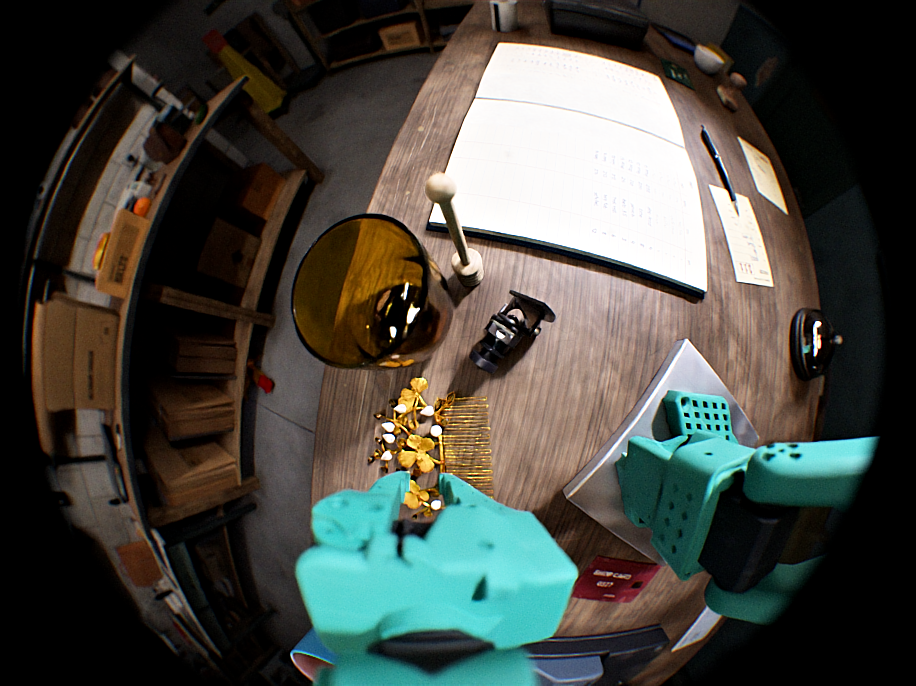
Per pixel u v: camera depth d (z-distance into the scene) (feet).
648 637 0.277
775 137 1.668
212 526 2.542
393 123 4.623
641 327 0.546
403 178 0.719
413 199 0.700
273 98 5.075
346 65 5.754
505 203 0.610
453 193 0.295
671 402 0.428
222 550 3.198
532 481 0.537
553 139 0.611
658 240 0.529
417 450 0.572
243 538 3.795
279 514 3.729
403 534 0.177
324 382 0.661
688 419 0.398
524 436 0.559
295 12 2.891
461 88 0.761
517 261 0.623
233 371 3.669
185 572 1.485
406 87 4.843
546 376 0.572
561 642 0.373
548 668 0.283
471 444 0.575
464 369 0.605
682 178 0.528
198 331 3.538
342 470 0.615
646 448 0.322
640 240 0.539
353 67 5.613
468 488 0.337
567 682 0.211
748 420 0.395
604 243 0.556
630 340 0.547
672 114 0.559
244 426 4.140
